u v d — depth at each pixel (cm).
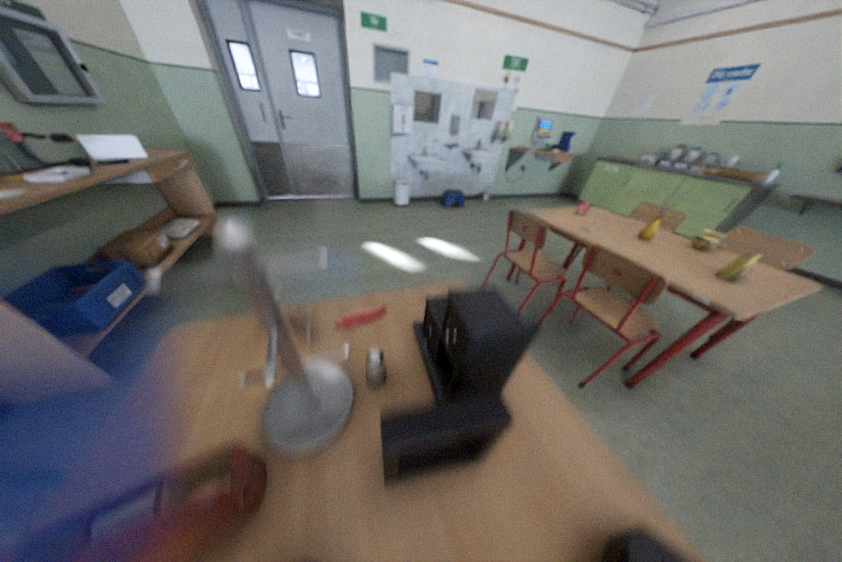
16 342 83.7
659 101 340.6
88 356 118.6
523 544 28.9
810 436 111.4
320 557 26.9
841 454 105.7
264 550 27.1
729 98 282.7
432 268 213.3
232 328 53.4
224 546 27.1
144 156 154.1
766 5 251.4
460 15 266.9
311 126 309.1
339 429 37.2
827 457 104.3
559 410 43.2
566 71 343.1
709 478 94.5
